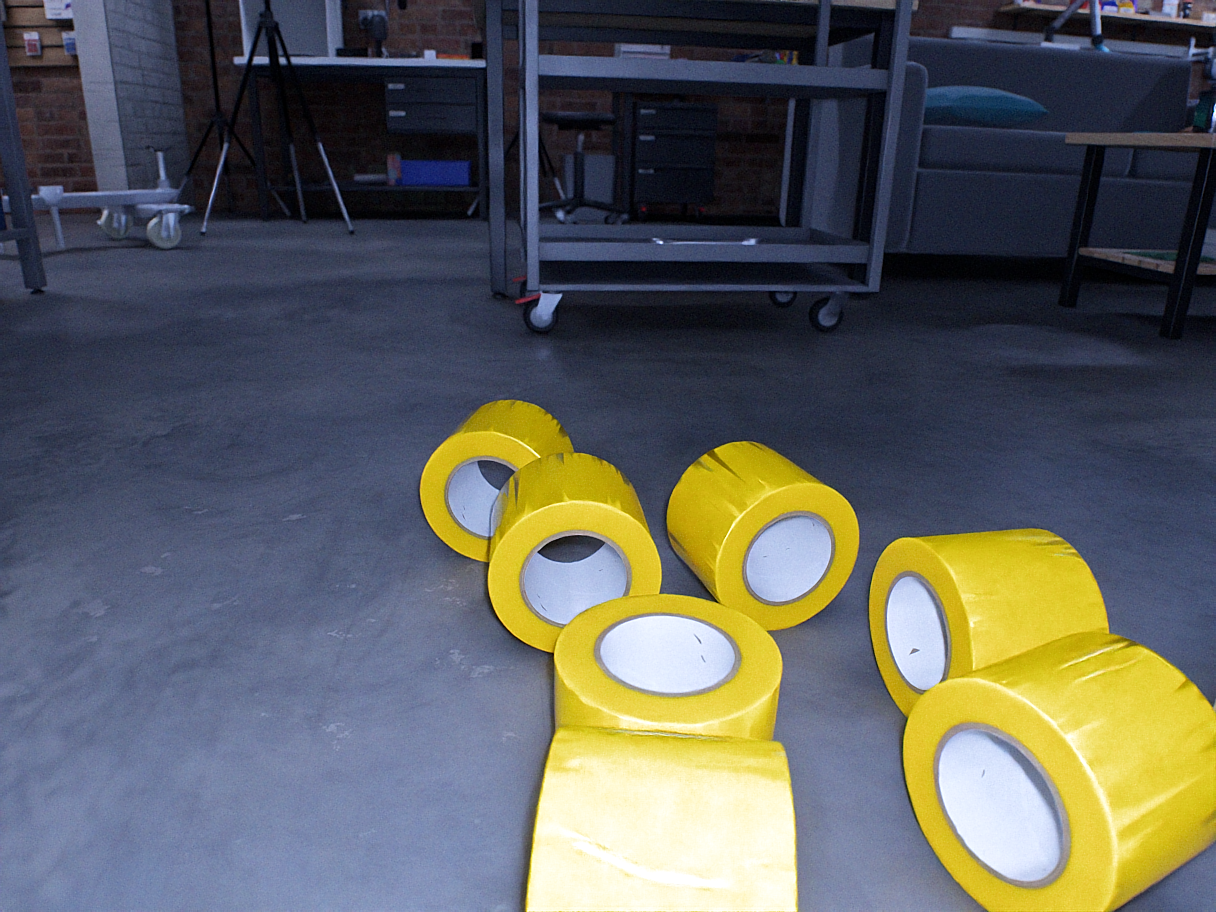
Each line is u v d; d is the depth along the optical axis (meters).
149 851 0.445
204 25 4.282
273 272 2.463
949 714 0.429
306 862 0.443
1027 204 2.494
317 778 0.504
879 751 0.539
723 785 0.330
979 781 0.453
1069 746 0.365
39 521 0.832
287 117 3.619
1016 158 2.445
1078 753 0.361
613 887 0.304
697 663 0.510
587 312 1.944
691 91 1.833
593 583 0.679
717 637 0.493
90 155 4.425
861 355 1.598
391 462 1.012
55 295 2.069
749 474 0.659
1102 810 0.353
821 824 0.478
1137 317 2.091
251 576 0.739
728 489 0.656
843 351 1.626
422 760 0.523
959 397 1.337
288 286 2.225
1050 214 2.514
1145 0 4.844
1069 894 0.373
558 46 4.547
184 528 0.826
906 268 2.849
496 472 0.988
